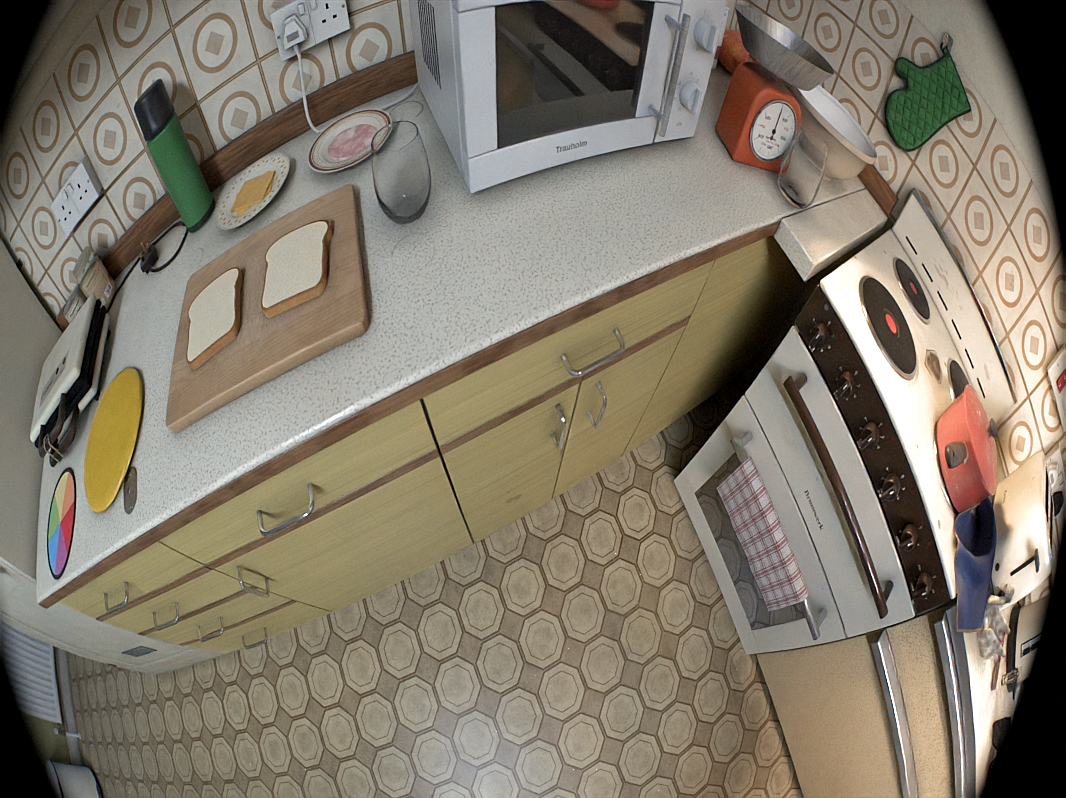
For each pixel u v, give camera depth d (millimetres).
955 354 464
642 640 1083
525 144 488
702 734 939
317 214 493
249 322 415
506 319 439
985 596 207
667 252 492
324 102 618
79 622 387
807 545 650
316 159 561
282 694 957
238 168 594
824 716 623
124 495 323
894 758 352
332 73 598
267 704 933
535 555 1199
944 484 337
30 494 253
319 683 992
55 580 235
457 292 455
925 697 301
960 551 275
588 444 948
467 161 472
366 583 929
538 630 1103
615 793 882
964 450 263
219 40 411
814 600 640
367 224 508
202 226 537
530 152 502
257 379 390
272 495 458
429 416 518
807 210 574
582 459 1015
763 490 713
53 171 247
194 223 519
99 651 526
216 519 423
